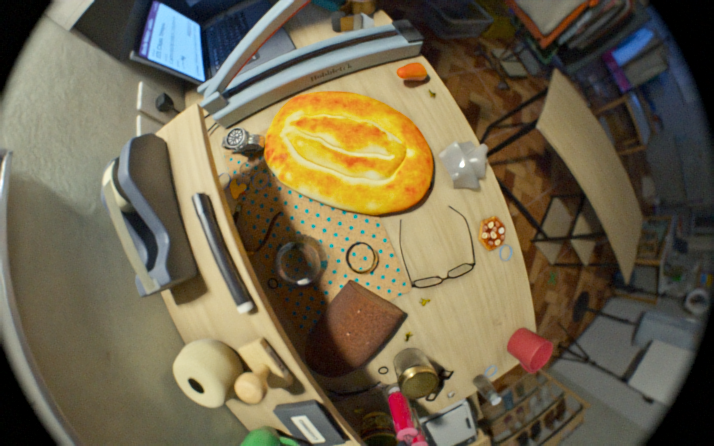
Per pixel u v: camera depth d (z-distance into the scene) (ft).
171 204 0.657
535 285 4.200
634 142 4.443
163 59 0.844
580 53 2.775
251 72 1.198
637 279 3.394
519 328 1.326
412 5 4.491
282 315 1.334
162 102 0.950
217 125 1.380
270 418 0.668
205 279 0.692
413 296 1.341
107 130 0.558
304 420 0.620
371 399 1.309
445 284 1.344
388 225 1.357
